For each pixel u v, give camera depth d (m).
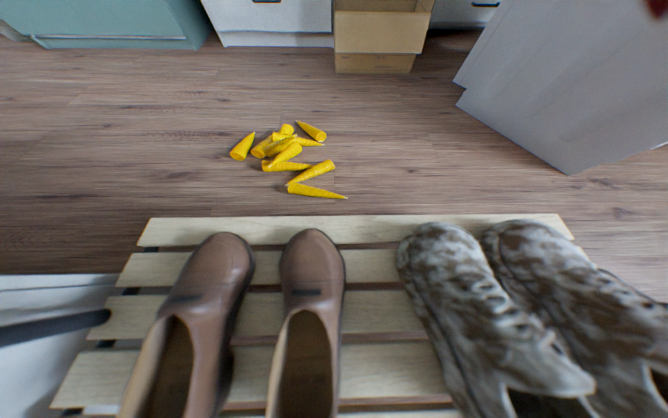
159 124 0.620
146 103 0.677
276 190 0.495
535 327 0.142
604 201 0.494
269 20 0.814
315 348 0.187
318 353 0.185
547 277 0.197
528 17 0.445
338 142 0.591
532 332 0.139
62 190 0.484
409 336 0.338
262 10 0.782
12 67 0.789
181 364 0.179
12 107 0.653
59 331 0.176
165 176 0.512
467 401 0.167
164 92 0.714
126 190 0.487
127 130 0.603
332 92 0.733
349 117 0.655
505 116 0.587
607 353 0.157
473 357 0.155
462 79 0.635
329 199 0.483
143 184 0.498
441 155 0.569
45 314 0.207
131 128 0.608
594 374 0.165
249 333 0.210
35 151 0.551
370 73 0.805
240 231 0.271
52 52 0.862
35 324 0.164
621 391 0.150
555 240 0.213
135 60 0.836
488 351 0.144
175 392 0.168
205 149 0.566
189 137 0.591
